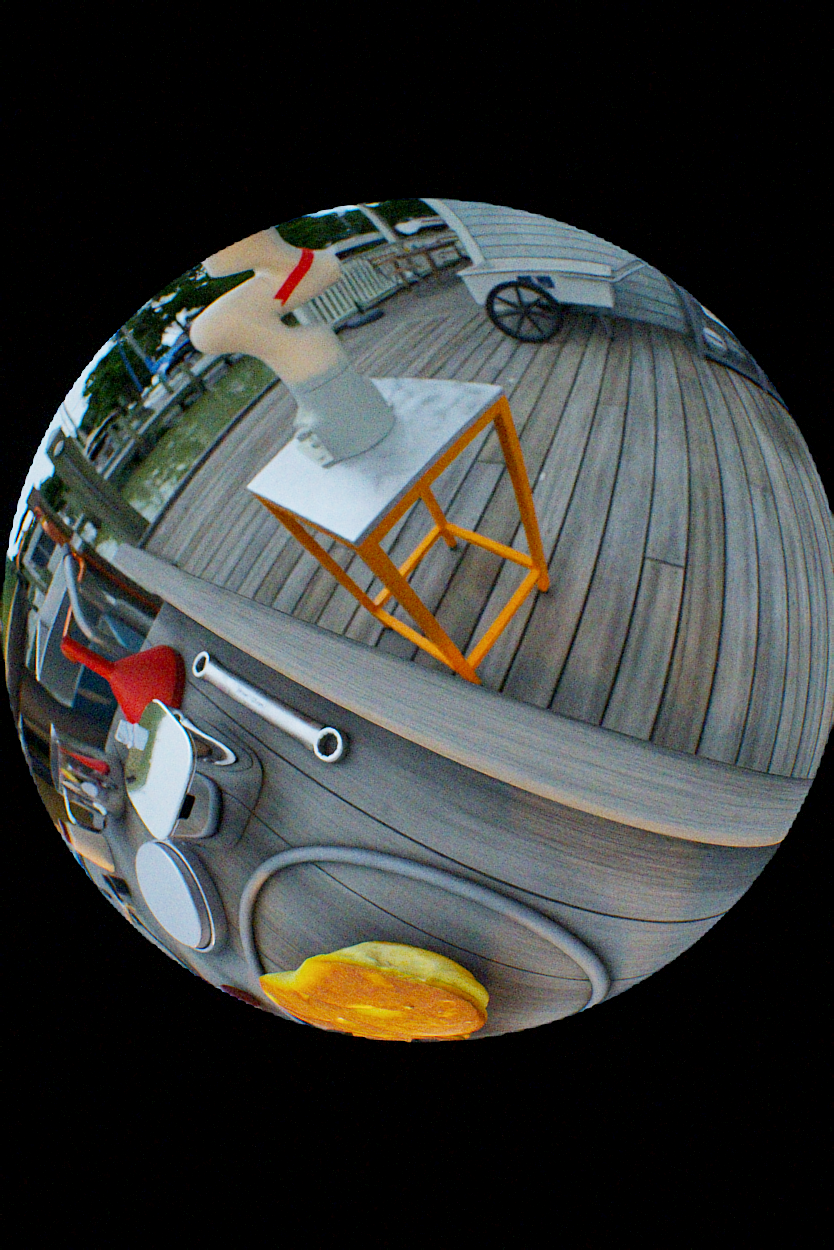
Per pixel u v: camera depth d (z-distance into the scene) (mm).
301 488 616
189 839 187
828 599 631
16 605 316
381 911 176
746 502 953
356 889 187
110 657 804
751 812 63
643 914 123
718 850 121
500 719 110
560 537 1186
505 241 1544
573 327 1872
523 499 781
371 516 510
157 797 185
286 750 250
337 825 212
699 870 121
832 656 554
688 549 994
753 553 880
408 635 1066
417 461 532
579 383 1532
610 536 1119
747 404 1103
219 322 323
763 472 952
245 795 226
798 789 52
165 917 176
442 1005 94
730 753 699
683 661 867
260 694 273
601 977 100
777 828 51
